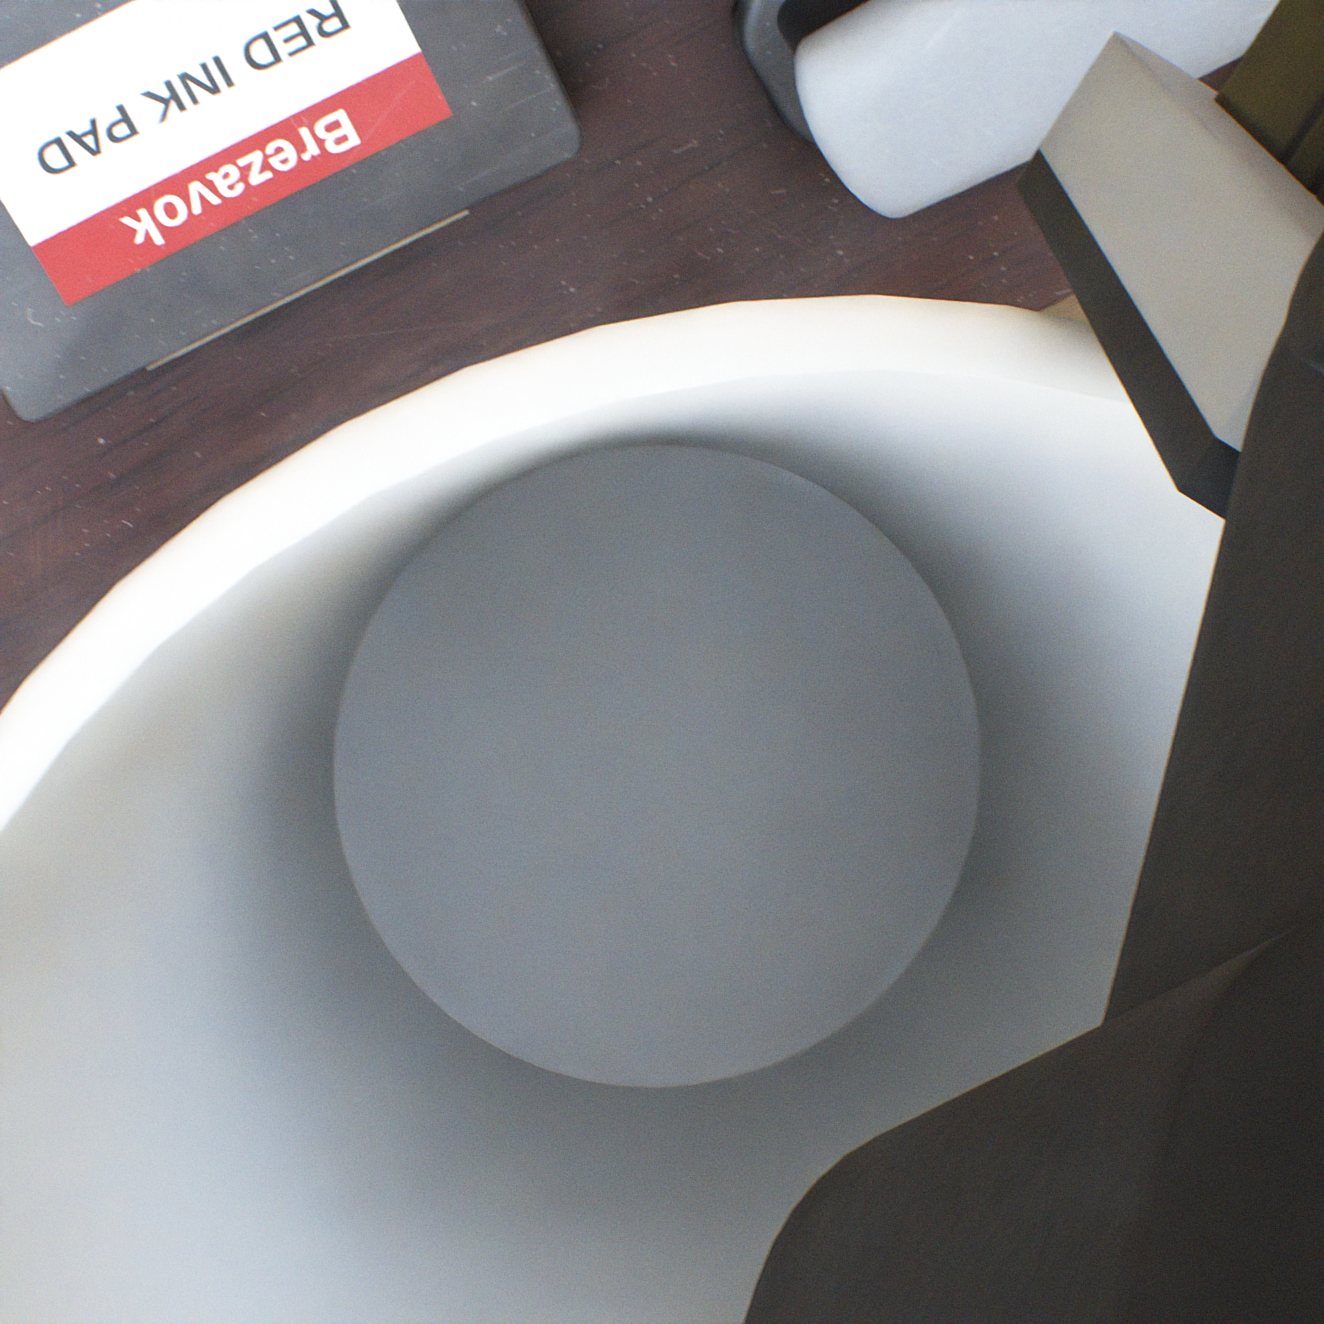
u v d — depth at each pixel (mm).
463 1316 152
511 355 81
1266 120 76
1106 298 69
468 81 370
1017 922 178
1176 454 57
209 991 144
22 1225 106
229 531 80
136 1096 126
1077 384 81
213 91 363
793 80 391
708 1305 162
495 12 365
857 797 191
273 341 409
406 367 417
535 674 187
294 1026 161
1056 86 354
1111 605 139
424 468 80
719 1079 194
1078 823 168
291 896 169
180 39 357
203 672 105
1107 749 159
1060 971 168
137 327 384
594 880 191
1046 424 95
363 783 188
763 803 191
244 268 381
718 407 106
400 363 416
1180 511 104
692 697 189
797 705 189
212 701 118
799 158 408
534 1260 164
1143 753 151
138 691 87
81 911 109
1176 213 67
